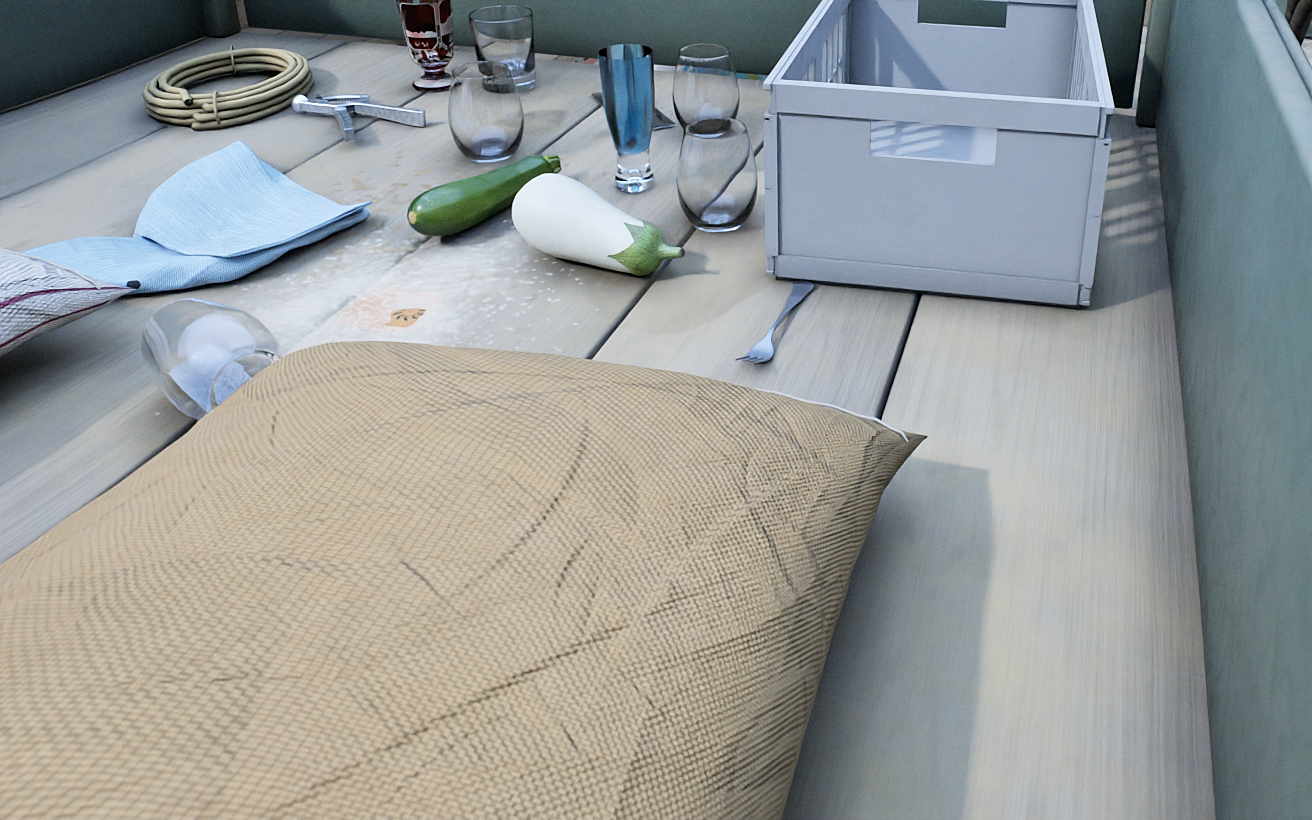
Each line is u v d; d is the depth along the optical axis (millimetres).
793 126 930
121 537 478
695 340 904
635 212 1126
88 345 871
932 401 832
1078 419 815
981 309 960
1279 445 479
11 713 395
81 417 784
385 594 444
